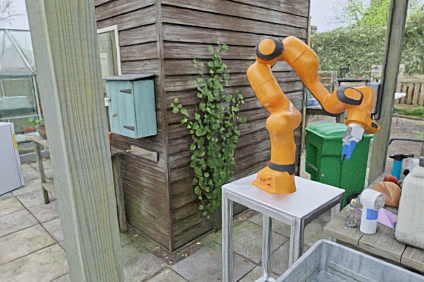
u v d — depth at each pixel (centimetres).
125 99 205.6
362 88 125.8
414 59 1008.4
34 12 40.9
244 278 206.4
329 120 806.5
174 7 201.2
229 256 156.5
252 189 142.5
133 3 209.0
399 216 95.0
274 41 124.7
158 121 214.9
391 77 171.2
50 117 44.9
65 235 51.6
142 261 228.1
